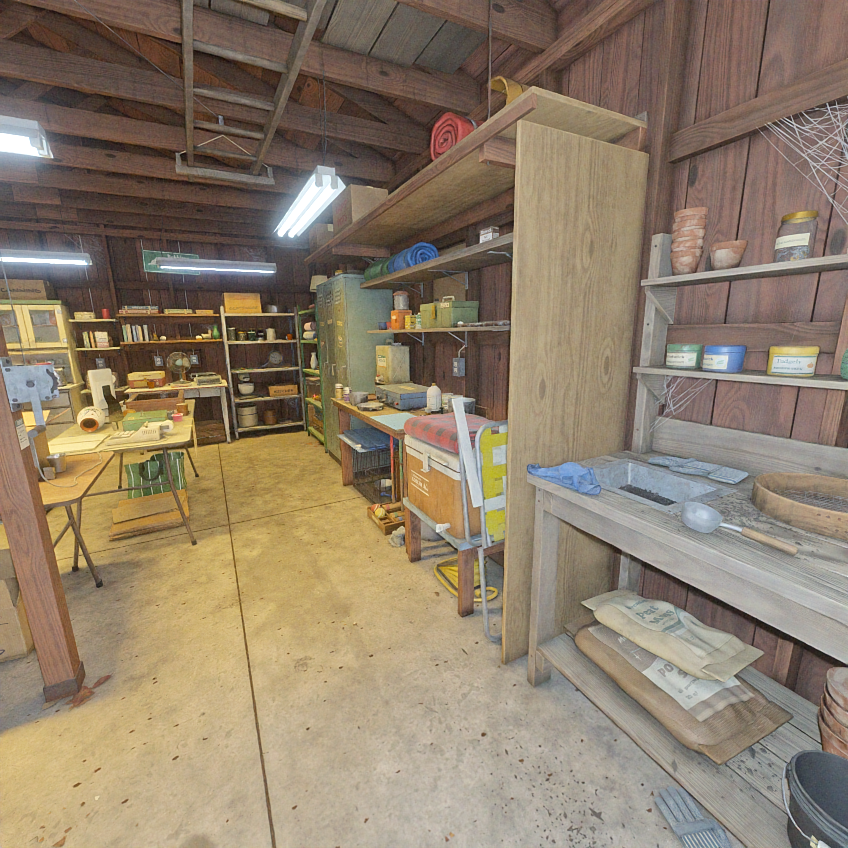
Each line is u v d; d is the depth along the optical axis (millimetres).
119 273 4940
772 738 1157
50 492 1643
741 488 1227
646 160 1513
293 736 1391
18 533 1409
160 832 1129
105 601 2127
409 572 2324
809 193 1208
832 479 1131
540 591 1471
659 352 1531
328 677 1626
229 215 4559
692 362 1364
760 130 1276
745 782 1048
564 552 1709
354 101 2676
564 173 1355
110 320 4701
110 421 2943
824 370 1223
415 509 2226
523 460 1507
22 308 4299
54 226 4534
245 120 2436
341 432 3548
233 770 1286
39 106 2451
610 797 1189
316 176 2066
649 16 1545
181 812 1176
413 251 2678
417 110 2779
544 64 1891
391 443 2961
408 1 1586
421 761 1300
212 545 2673
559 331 1472
